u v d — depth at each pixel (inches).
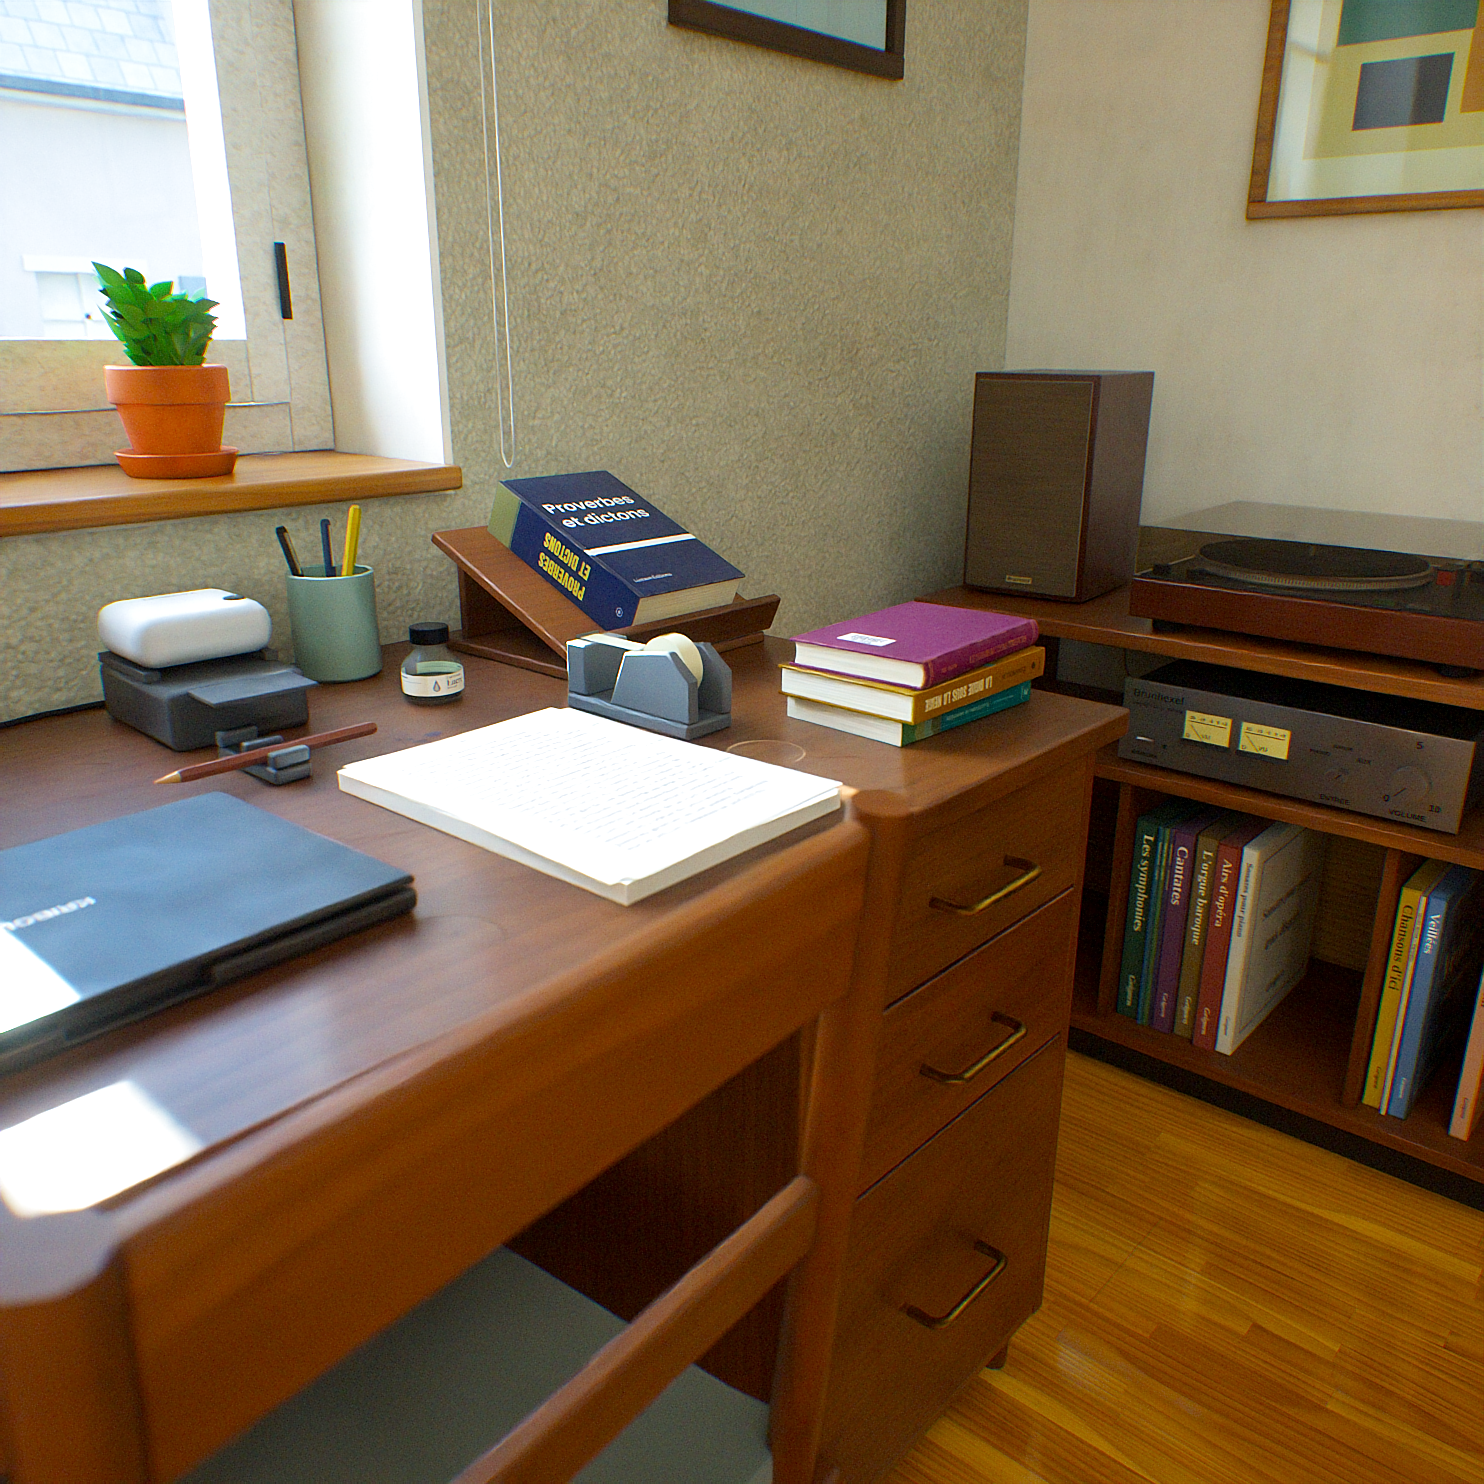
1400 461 71.25
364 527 51.57
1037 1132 47.61
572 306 57.19
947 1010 39.89
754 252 65.33
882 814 21.33
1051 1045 46.85
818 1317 25.52
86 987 23.22
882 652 39.82
